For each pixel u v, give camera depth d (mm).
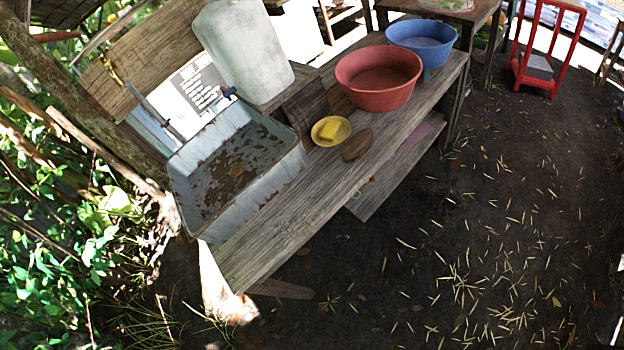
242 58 510
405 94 661
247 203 594
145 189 1696
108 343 879
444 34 792
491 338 672
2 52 815
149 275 1362
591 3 1025
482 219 1019
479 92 1512
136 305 1194
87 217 1186
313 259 1203
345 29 2817
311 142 751
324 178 653
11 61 1001
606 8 873
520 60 1328
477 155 1236
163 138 1776
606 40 1100
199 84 1757
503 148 1193
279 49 564
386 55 786
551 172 973
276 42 546
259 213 649
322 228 1298
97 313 1138
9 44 205
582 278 583
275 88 621
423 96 724
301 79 658
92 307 1165
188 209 630
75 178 1476
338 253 1182
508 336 639
